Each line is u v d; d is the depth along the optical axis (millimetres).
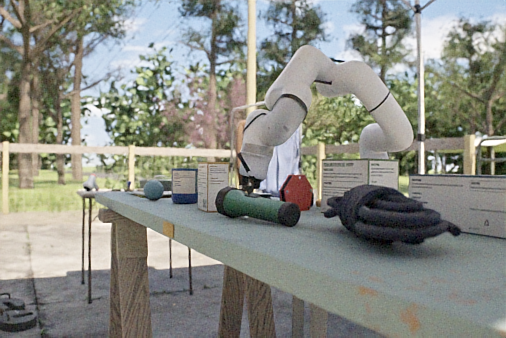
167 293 3011
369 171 860
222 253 592
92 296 2850
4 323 2094
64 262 3845
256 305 1451
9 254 4044
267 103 1061
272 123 969
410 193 748
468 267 405
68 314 2454
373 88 1014
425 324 291
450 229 467
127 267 1282
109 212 1284
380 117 1035
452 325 271
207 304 2785
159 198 1275
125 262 1282
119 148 8503
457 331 267
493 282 344
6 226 5944
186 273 3624
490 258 443
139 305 1271
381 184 884
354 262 442
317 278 405
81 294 2881
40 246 4561
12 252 4150
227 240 582
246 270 530
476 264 417
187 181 1147
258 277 504
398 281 361
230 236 614
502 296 302
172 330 2296
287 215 712
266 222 783
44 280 3179
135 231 1316
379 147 1127
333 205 646
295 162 3939
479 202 610
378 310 333
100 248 4615
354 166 885
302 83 1010
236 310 1662
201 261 4119
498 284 336
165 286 3194
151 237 5484
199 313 2599
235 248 557
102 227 6259
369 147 1157
